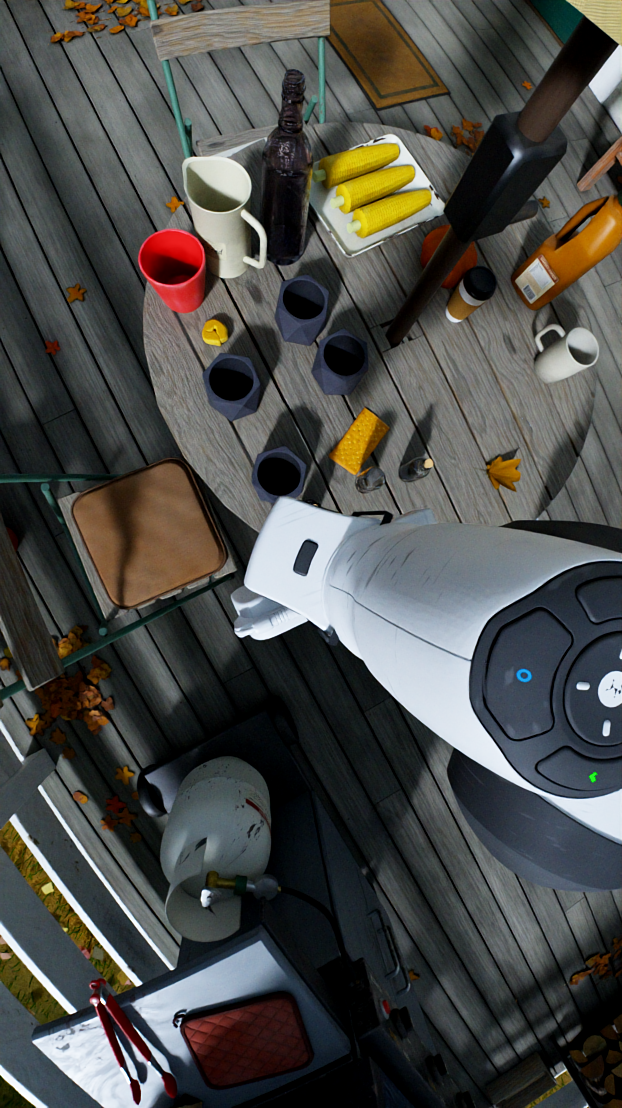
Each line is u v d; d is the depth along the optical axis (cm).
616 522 161.6
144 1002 47.8
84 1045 46.4
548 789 9.2
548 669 8.7
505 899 156.1
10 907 87.9
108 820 130.2
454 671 9.8
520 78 154.0
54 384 126.4
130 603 84.2
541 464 75.0
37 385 125.5
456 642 9.8
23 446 125.1
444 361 71.6
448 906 151.7
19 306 123.9
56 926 96.6
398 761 147.1
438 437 71.5
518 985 158.8
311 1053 50.9
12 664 125.2
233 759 112.4
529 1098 154.0
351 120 141.4
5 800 102.0
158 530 84.2
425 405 71.1
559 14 148.4
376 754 145.6
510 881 156.2
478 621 9.5
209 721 135.8
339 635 20.0
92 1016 46.9
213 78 132.6
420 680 11.1
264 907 55.1
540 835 14.5
